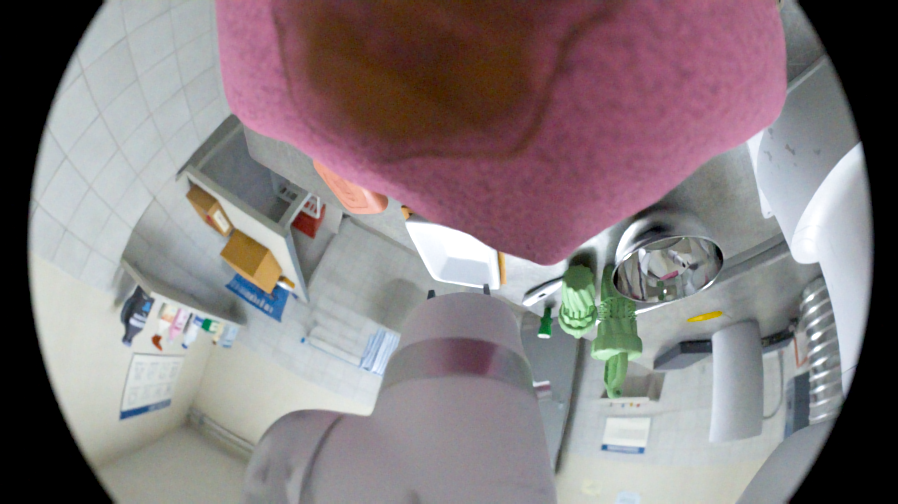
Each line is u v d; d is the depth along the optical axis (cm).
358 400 180.2
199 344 113.4
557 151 5.9
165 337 72.4
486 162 7.1
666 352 44.6
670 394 121.1
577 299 26.8
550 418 179.8
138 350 48.6
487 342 10.2
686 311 29.0
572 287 26.5
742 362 21.5
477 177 7.7
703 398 94.3
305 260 204.0
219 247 114.0
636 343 19.5
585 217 7.9
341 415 8.0
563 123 5.3
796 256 6.1
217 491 56.3
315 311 193.0
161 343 68.6
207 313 87.5
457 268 31.1
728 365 24.3
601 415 165.2
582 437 166.5
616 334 20.8
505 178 7.4
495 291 41.4
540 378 217.9
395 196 10.0
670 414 111.3
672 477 76.6
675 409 110.1
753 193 11.2
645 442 114.1
